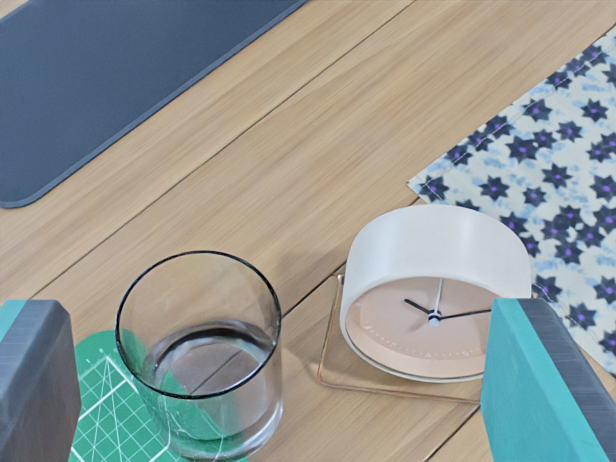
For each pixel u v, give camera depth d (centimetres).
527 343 11.6
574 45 66.5
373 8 69.3
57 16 70.1
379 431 52.4
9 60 68.0
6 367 10.9
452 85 65.1
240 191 61.3
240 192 61.2
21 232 60.4
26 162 63.1
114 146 63.7
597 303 55.8
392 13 68.9
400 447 51.9
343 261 58.2
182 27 68.9
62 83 66.6
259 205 60.6
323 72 66.3
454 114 63.8
